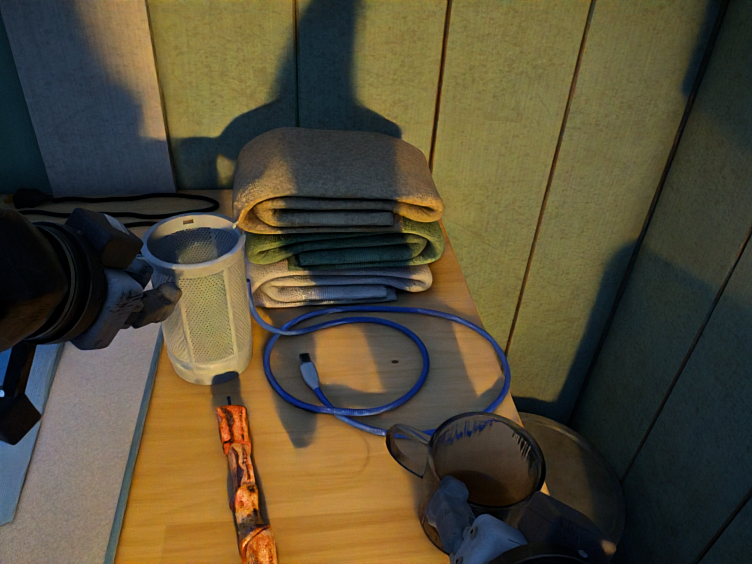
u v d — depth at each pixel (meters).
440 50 0.753
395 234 0.601
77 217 0.331
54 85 0.703
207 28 0.702
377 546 0.421
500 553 0.255
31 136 0.753
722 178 0.779
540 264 0.992
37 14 0.652
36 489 0.433
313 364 0.549
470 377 0.561
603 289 1.045
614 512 0.952
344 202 0.560
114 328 0.348
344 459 0.479
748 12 0.714
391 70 0.762
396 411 0.523
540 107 0.818
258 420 0.507
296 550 0.415
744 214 0.741
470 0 0.719
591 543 0.250
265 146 0.615
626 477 1.044
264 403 0.522
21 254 0.280
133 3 0.660
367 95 0.778
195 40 0.709
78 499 0.429
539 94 0.806
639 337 0.994
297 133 0.635
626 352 1.037
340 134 0.653
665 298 0.918
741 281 0.751
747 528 0.744
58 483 0.438
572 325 1.091
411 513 0.443
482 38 0.750
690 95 0.838
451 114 0.809
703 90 0.808
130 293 0.340
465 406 0.532
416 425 0.511
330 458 0.479
